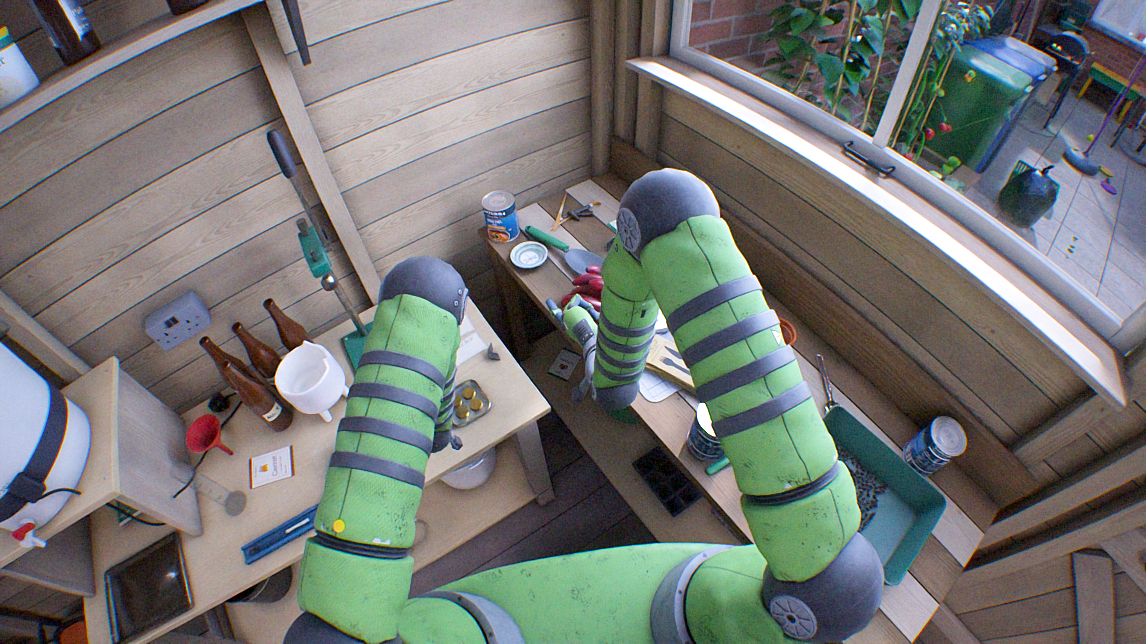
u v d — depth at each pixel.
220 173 0.834
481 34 0.997
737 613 0.417
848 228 0.920
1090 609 0.631
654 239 0.433
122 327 0.863
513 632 0.511
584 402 1.668
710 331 0.404
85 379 0.782
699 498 1.388
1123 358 0.494
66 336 0.769
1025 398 0.694
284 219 1.002
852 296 0.994
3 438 0.482
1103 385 0.470
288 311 1.168
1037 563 0.716
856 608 0.334
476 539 1.574
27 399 0.545
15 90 0.386
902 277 0.854
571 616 0.537
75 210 0.658
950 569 0.698
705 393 0.415
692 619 0.466
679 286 0.419
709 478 0.860
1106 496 0.579
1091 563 0.616
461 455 1.008
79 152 0.608
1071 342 0.520
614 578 0.566
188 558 0.827
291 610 1.258
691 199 0.427
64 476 0.599
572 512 1.633
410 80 0.976
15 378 0.530
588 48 1.193
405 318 0.480
